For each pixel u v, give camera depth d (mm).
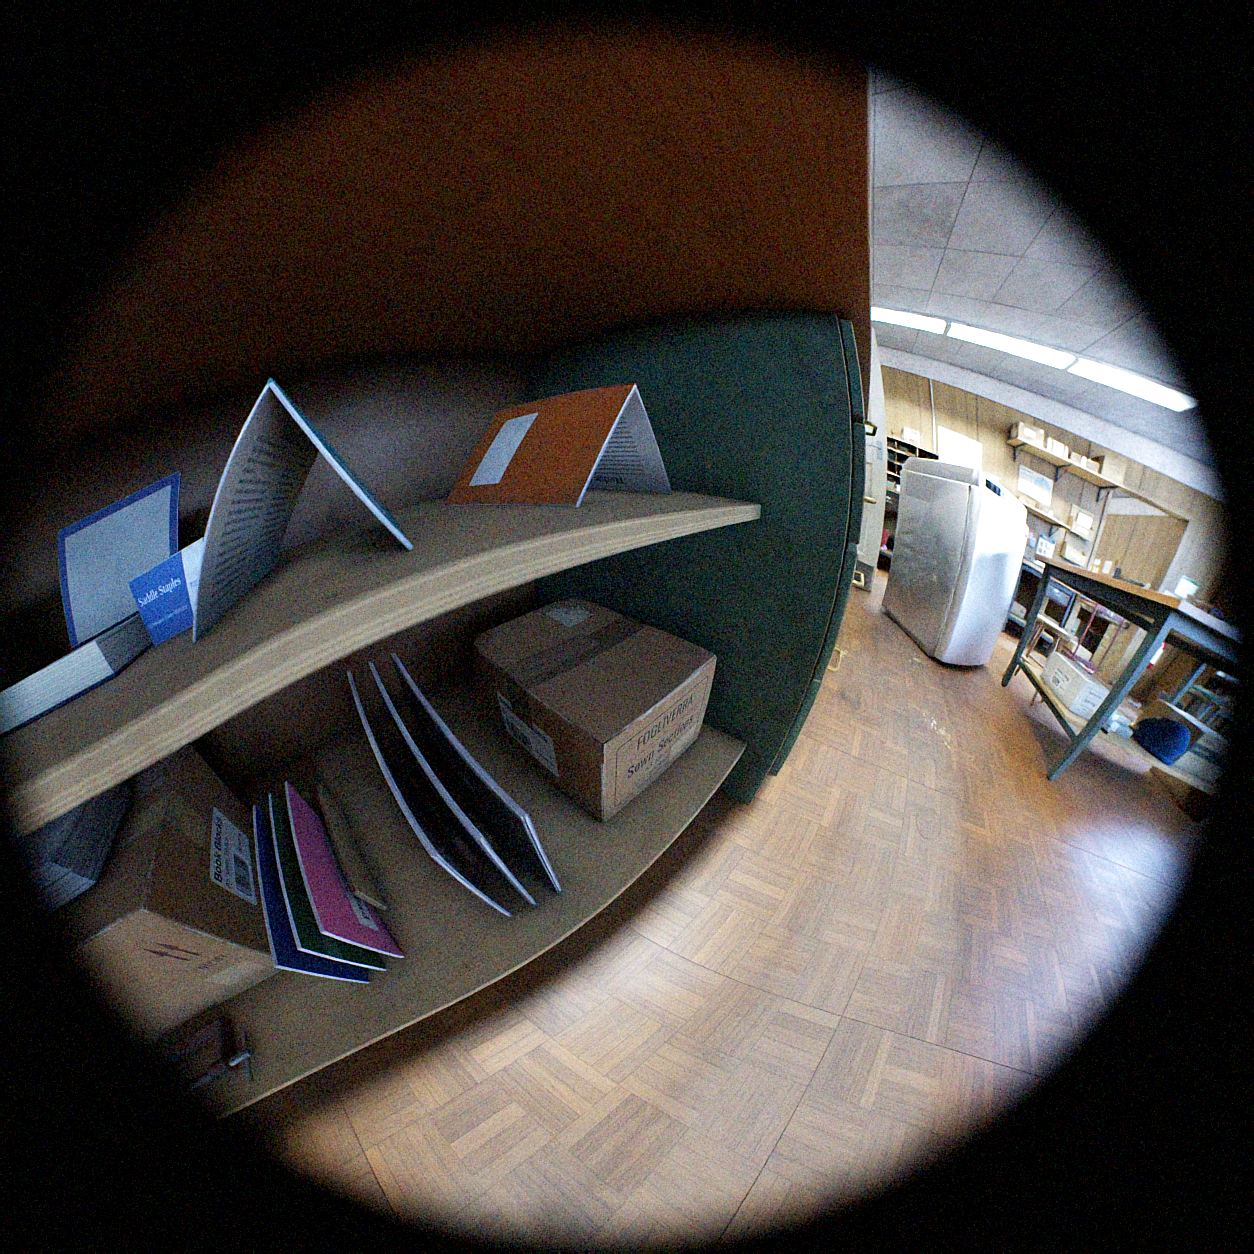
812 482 310
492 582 139
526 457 289
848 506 289
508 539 151
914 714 691
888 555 2175
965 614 733
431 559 128
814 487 311
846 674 932
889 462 2043
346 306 106
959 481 599
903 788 472
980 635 726
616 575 588
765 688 462
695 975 244
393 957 146
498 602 706
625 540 197
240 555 102
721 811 555
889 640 1134
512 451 304
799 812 516
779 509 357
